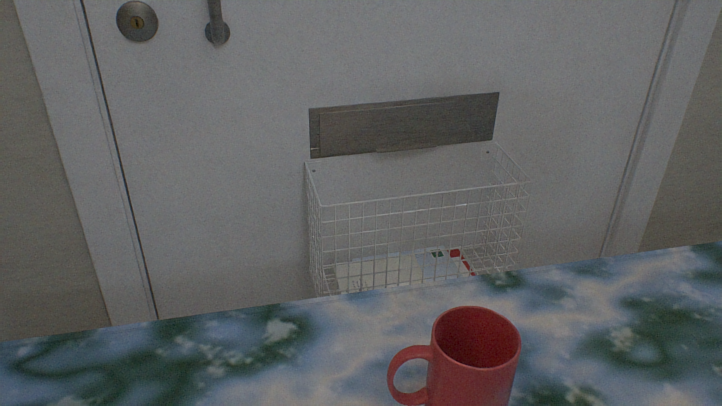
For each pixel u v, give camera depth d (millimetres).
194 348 651
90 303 985
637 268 774
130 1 750
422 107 924
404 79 898
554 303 716
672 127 1044
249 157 910
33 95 784
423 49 879
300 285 1073
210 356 641
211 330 674
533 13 887
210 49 808
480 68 917
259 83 850
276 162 925
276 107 876
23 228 884
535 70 941
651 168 1086
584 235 1169
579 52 942
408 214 1041
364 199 1002
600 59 958
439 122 946
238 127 879
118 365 630
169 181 901
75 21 733
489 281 750
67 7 722
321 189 971
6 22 730
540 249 1163
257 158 914
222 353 645
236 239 987
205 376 618
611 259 789
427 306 710
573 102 991
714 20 943
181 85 826
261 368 628
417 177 1002
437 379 539
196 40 797
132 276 956
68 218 892
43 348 649
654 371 628
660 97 1002
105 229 899
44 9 717
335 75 869
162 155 876
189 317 692
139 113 834
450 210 1057
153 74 809
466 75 918
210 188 924
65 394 598
